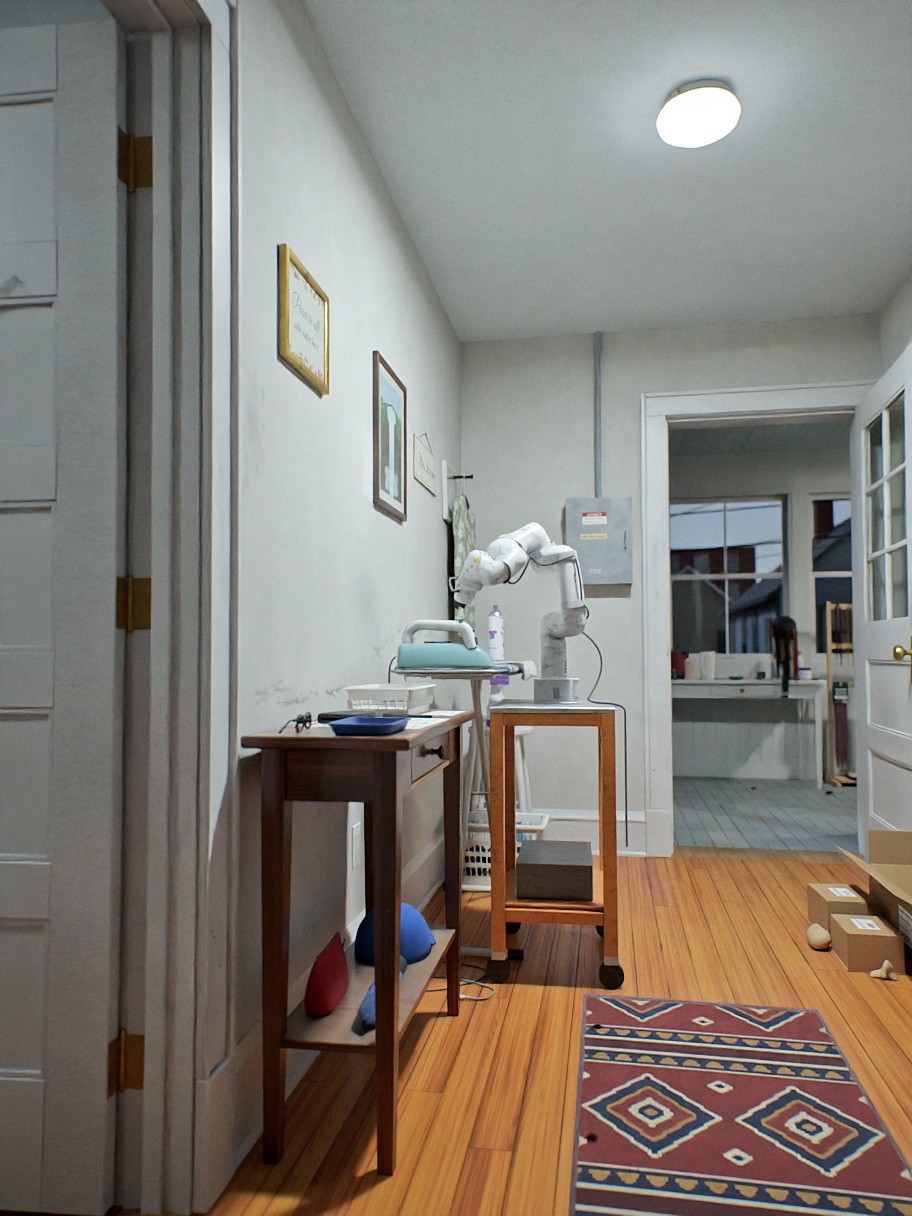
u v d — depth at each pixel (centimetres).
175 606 153.0
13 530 154.7
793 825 477.0
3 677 152.7
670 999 236.5
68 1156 147.8
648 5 209.6
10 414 155.6
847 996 240.9
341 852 231.8
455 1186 155.6
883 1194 153.3
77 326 153.2
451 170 278.4
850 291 373.5
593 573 405.0
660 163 275.4
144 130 157.2
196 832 151.0
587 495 415.9
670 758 408.6
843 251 336.6
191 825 151.0
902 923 272.4
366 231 262.6
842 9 212.1
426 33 218.2
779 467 664.4
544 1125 175.2
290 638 196.0
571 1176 157.6
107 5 152.5
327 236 225.7
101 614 150.7
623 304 384.5
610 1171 159.1
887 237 326.0
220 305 158.5
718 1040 212.0
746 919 309.1
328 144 227.7
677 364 411.0
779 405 400.7
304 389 207.0
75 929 149.2
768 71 233.4
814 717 608.8
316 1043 162.4
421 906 319.7
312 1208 149.9
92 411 152.3
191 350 154.2
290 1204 151.0
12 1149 149.2
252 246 177.8
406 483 302.4
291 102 201.3
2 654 152.9
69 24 155.4
